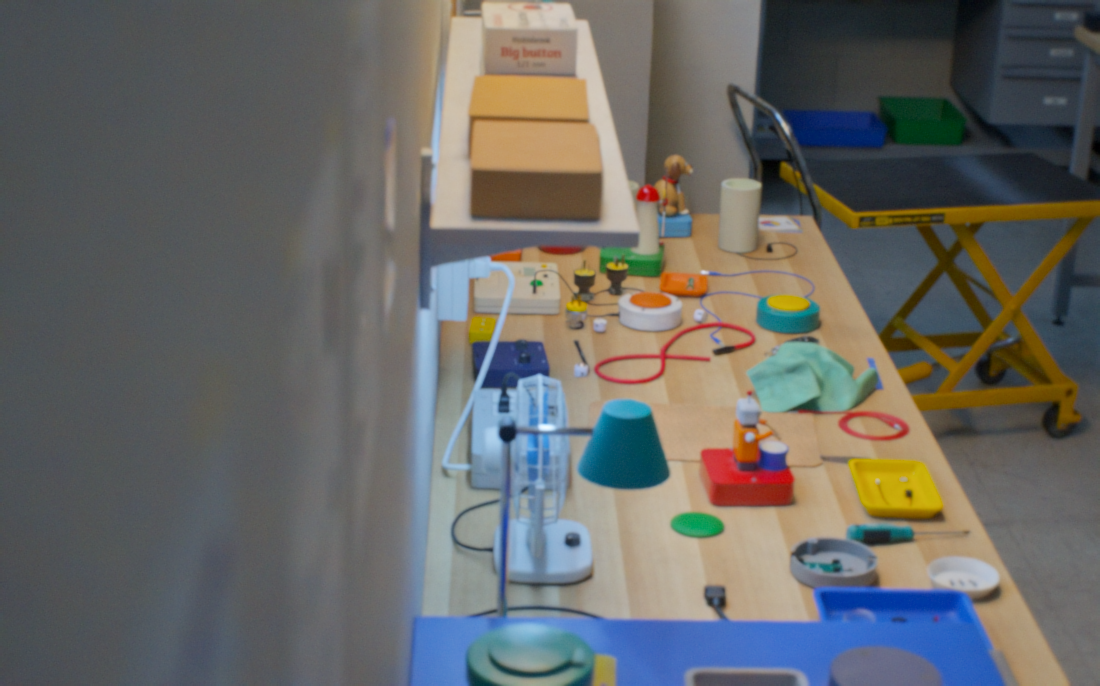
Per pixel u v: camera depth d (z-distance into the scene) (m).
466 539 2.454
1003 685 1.881
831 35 7.101
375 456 1.139
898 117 7.114
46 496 0.263
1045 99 6.528
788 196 6.780
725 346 3.125
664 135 4.768
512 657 1.540
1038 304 5.750
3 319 0.237
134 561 0.332
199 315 0.405
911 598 2.297
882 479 2.667
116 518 0.315
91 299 0.291
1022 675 2.175
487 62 2.276
